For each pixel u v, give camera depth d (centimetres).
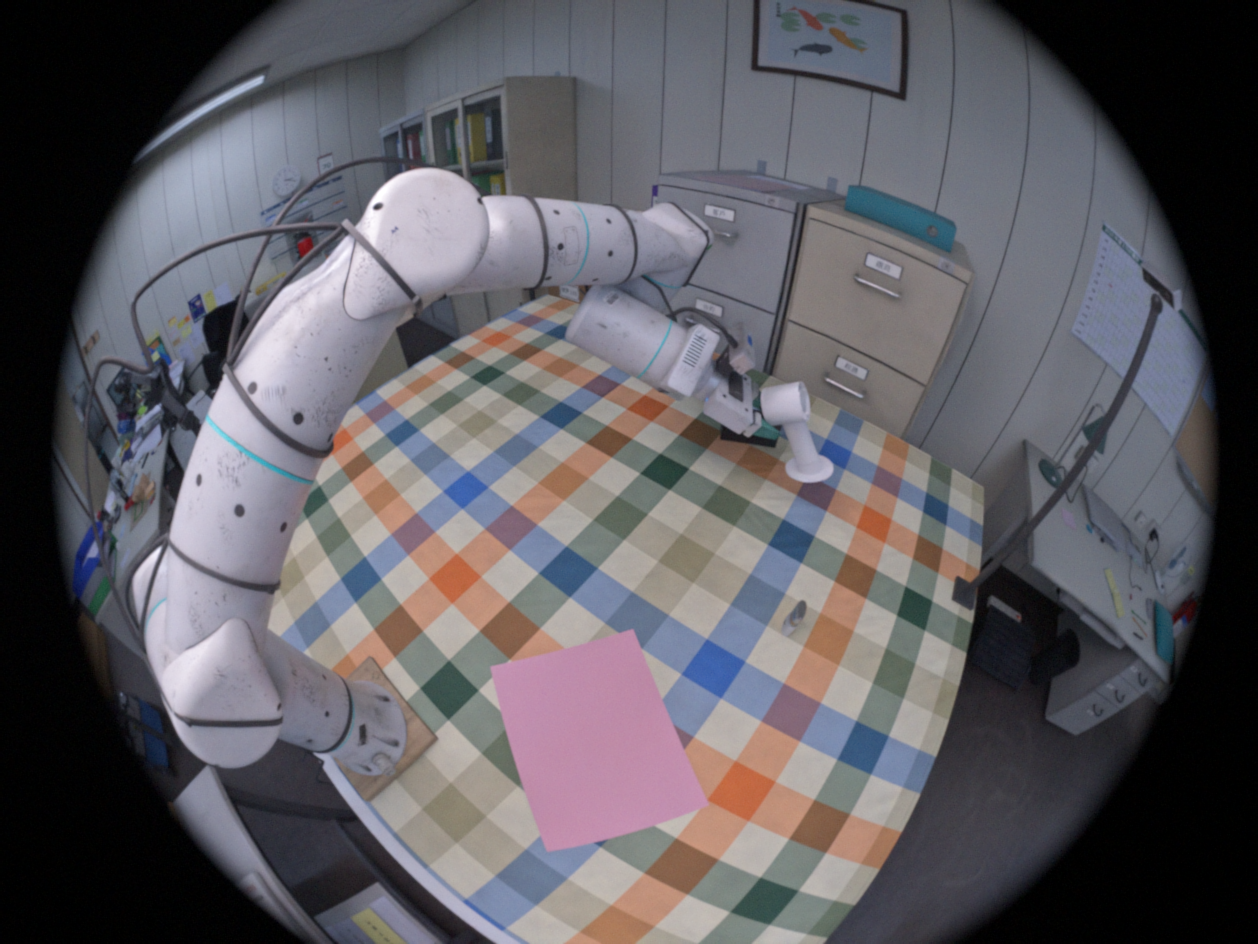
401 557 67.3
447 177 22.2
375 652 53.9
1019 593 141.2
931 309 77.2
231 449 15.9
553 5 113.1
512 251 34.4
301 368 18.8
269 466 18.0
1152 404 53.6
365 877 59.3
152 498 78.9
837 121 100.1
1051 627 122.4
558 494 79.1
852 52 74.4
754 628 60.6
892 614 60.5
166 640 11.2
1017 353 102.9
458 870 30.9
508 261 34.9
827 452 88.7
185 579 13.0
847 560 68.9
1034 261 79.4
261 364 17.0
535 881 31.7
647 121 145.3
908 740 44.0
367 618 57.9
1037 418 106.9
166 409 100.2
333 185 223.2
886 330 89.0
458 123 165.2
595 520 75.2
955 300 71.3
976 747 93.7
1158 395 49.1
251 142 129.8
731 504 78.2
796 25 77.2
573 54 134.6
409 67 190.4
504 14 126.5
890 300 83.7
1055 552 77.0
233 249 175.2
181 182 89.2
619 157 167.0
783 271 99.3
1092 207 45.1
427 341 289.9
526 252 35.5
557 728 48.8
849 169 110.6
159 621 11.9
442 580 64.8
